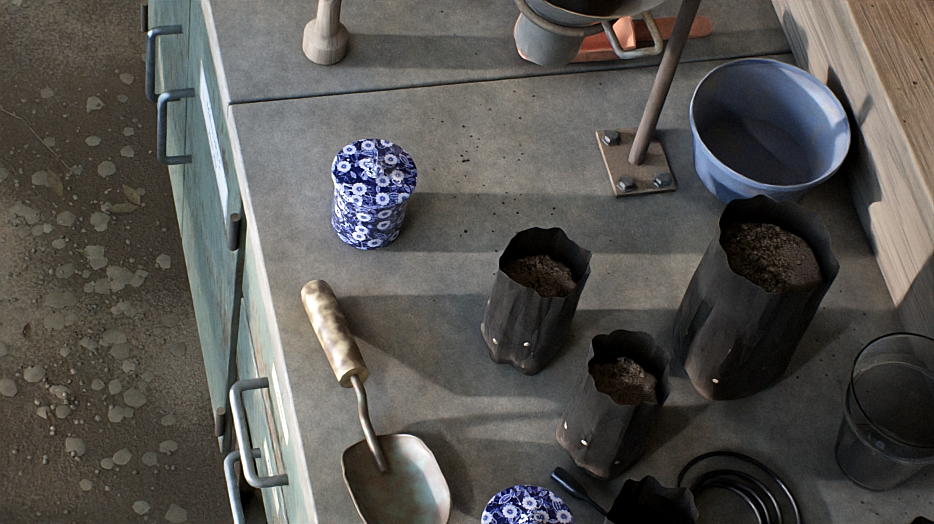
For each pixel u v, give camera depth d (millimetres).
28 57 3146
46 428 2785
